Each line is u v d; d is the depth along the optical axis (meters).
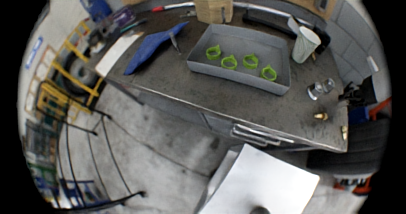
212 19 0.383
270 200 0.280
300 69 0.277
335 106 0.209
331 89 0.231
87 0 0.383
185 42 0.383
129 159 1.121
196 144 1.107
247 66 0.291
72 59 0.973
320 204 0.494
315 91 0.218
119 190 0.957
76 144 1.328
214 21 0.393
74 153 1.252
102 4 0.550
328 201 0.449
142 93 1.245
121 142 1.220
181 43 0.384
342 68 0.409
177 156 1.082
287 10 0.377
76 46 0.848
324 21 0.282
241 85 0.284
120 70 0.393
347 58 0.315
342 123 0.182
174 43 0.315
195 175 0.986
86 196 0.625
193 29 0.413
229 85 0.289
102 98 1.596
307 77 0.263
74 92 1.199
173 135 1.173
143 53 0.374
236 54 0.323
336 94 0.220
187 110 1.080
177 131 1.184
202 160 1.037
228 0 0.310
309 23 0.320
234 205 0.299
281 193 0.281
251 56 0.297
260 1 0.413
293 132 0.218
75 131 1.462
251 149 0.374
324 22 0.277
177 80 0.318
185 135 1.157
